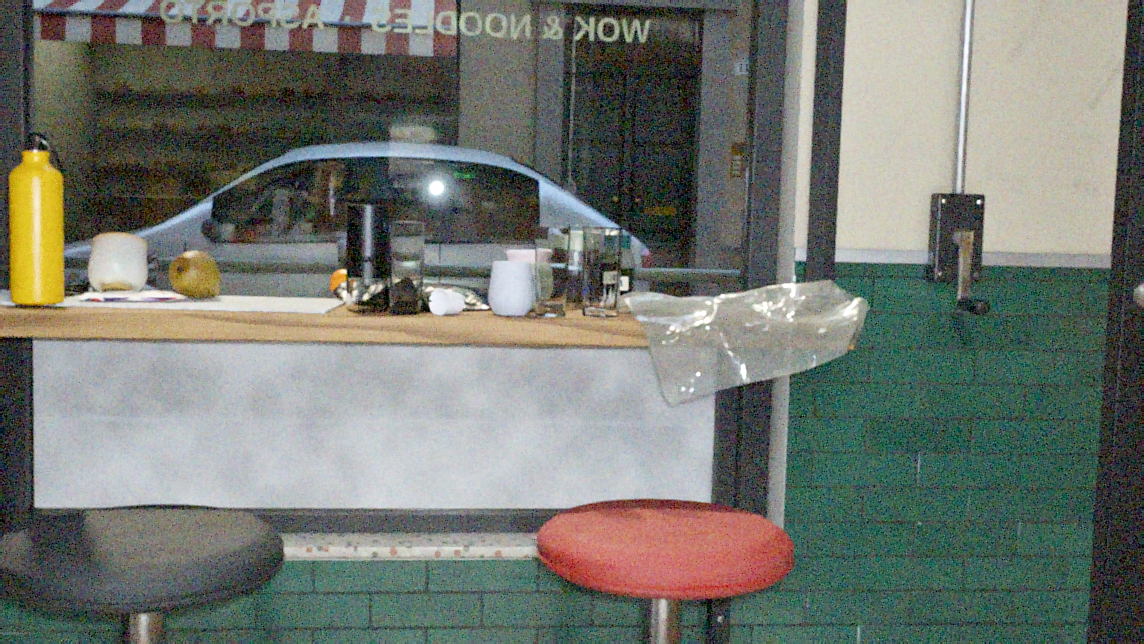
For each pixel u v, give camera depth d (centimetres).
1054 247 244.9
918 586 247.8
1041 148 242.9
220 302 206.3
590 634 241.7
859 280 241.1
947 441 245.8
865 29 237.2
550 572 239.9
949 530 247.5
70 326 191.3
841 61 231.7
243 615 234.4
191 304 201.2
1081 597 251.6
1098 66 242.6
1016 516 248.7
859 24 237.0
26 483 239.9
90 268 203.8
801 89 237.6
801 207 239.0
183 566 155.7
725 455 237.3
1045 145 242.9
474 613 239.0
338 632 236.6
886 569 246.8
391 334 196.5
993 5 239.4
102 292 201.7
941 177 241.3
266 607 234.7
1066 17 241.1
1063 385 247.5
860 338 242.1
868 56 237.8
